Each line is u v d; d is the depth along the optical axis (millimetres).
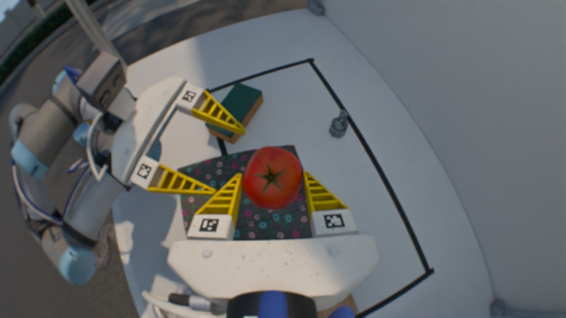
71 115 182
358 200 473
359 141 531
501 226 335
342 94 588
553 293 152
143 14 2425
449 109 421
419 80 480
